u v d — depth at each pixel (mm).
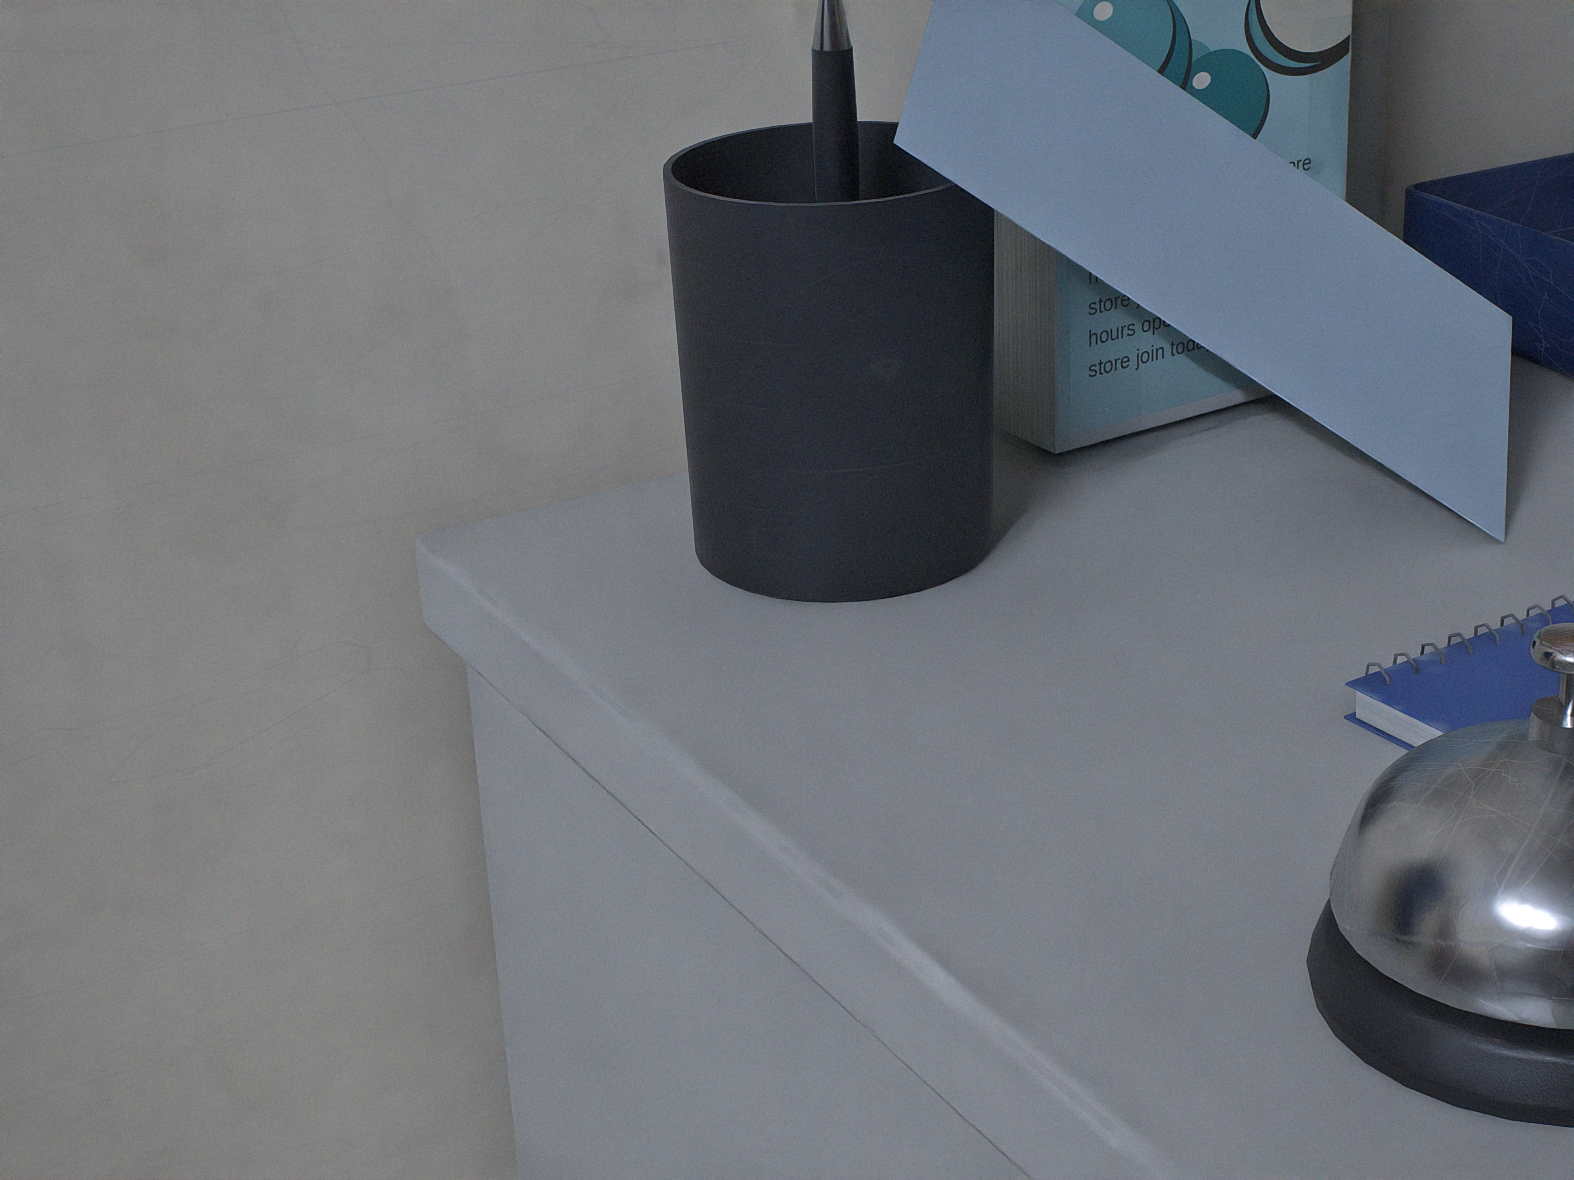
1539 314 786
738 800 568
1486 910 447
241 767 732
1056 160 651
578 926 698
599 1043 704
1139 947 506
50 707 700
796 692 614
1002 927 515
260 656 724
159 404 687
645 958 660
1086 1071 469
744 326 636
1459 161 872
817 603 659
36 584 687
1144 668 617
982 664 623
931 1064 509
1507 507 696
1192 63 717
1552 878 444
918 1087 539
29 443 674
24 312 663
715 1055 633
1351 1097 459
